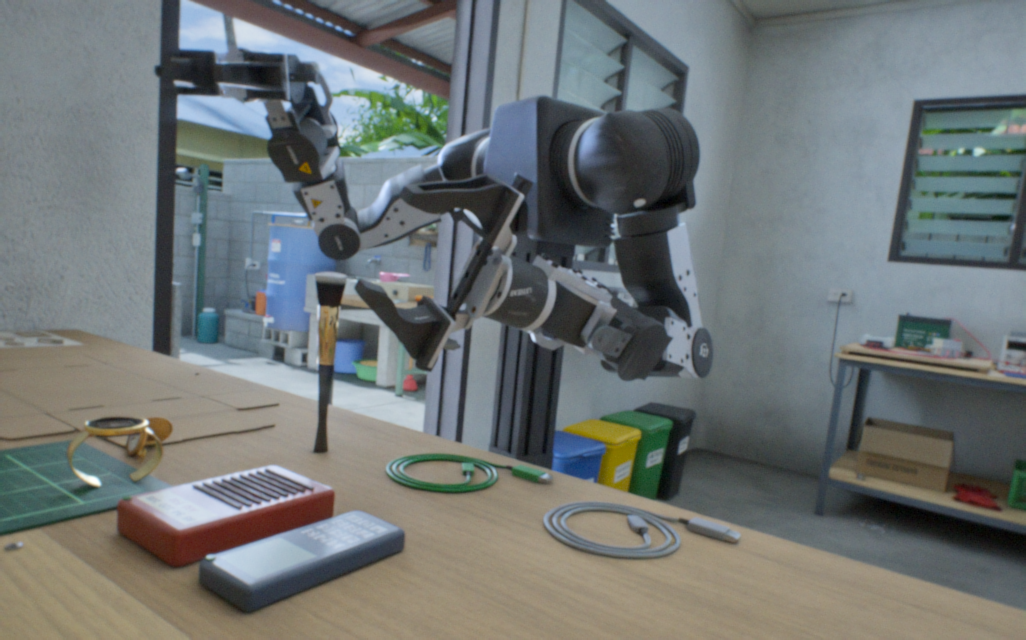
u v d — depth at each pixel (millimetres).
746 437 4137
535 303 552
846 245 3763
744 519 3074
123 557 411
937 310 3531
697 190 3687
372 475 604
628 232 724
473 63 2162
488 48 2125
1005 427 3390
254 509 442
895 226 3621
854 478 3193
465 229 2216
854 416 3760
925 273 3553
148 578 389
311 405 844
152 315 1401
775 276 3990
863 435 3253
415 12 4019
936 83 3482
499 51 2167
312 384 5128
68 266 1261
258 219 6871
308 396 4711
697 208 3727
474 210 497
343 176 897
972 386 3460
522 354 841
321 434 652
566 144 747
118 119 1292
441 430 2322
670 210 712
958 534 3150
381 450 682
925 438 3122
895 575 495
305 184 894
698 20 3361
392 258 5804
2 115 1145
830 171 3790
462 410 2297
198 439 660
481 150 888
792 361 3960
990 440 3428
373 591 399
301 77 713
